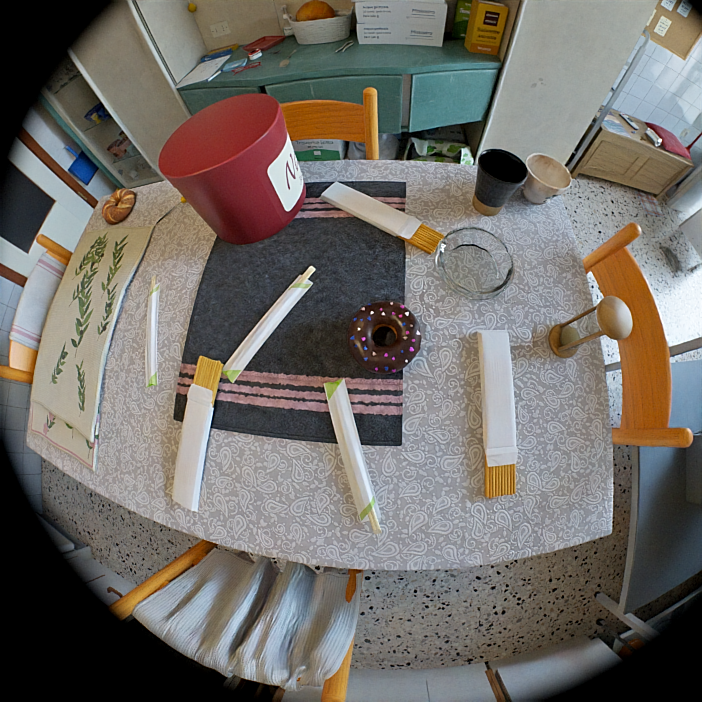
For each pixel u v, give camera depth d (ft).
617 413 3.446
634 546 2.095
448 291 1.337
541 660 1.721
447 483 1.021
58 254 1.359
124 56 2.090
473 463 1.053
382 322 1.153
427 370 1.197
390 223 1.418
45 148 2.517
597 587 2.400
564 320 1.298
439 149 4.731
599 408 1.129
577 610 2.272
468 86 3.261
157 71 2.562
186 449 0.968
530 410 1.136
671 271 4.481
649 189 5.019
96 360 1.074
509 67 3.039
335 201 1.466
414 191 1.568
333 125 1.844
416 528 0.946
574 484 1.003
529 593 2.482
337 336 1.227
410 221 1.426
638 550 2.045
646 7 1.578
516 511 0.969
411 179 1.604
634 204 5.128
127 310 1.244
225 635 0.615
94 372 1.048
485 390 1.138
